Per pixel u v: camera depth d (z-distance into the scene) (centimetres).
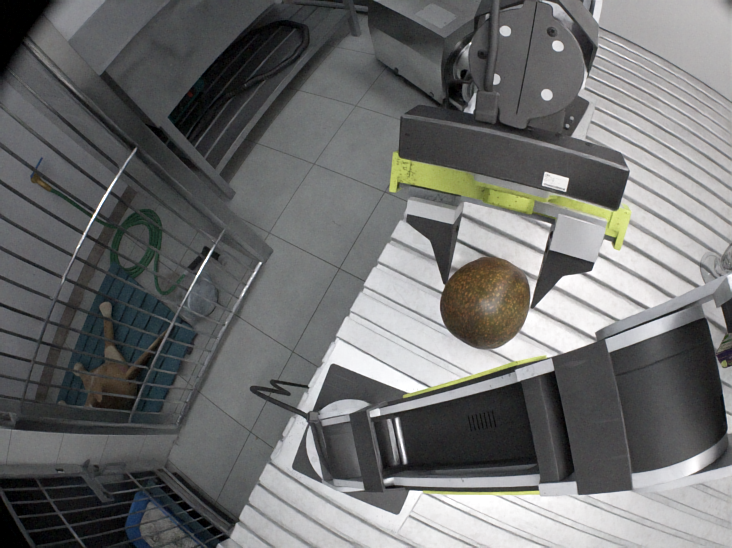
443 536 43.8
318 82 169.7
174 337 141.2
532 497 43.7
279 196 154.8
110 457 99.3
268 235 150.8
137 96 90.0
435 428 28.4
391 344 51.2
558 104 17.9
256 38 161.0
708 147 52.2
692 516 38.4
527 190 26.0
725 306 8.5
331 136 159.3
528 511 43.2
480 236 53.3
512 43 17.3
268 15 166.0
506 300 29.8
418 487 25.0
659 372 11.5
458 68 129.1
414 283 54.1
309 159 157.6
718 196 50.2
